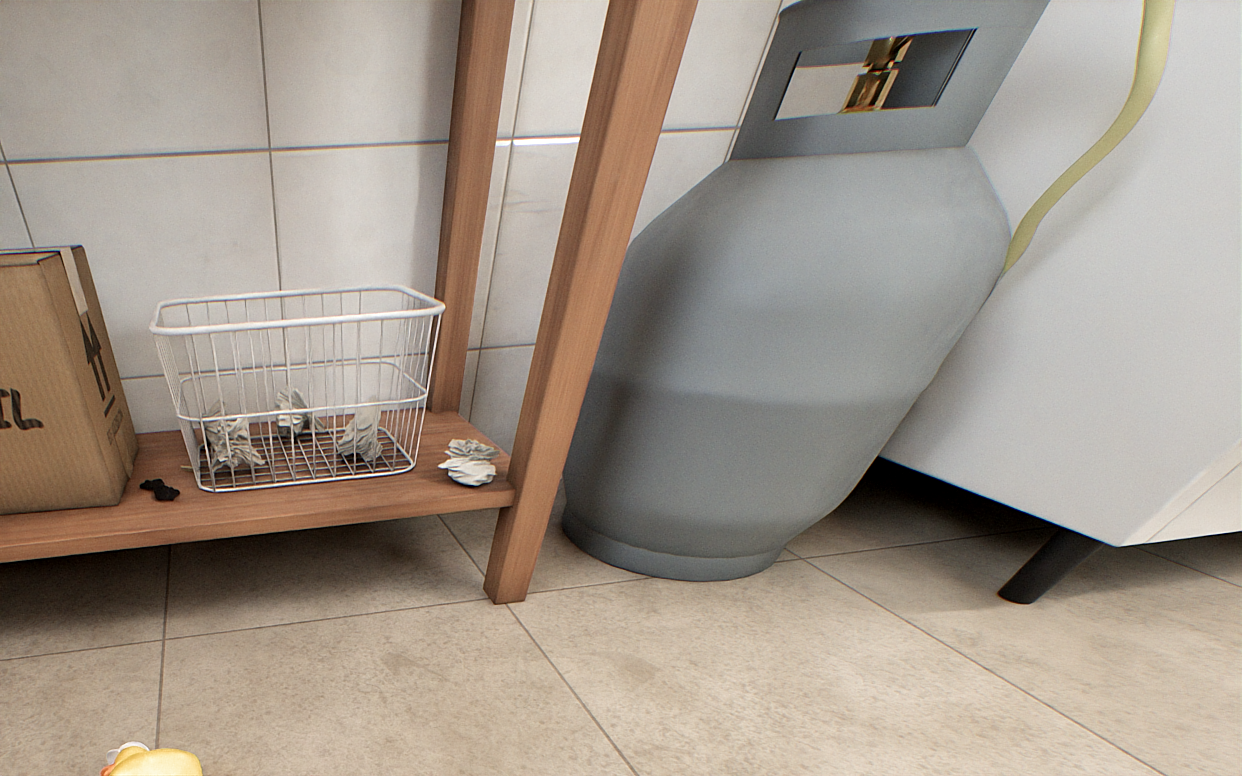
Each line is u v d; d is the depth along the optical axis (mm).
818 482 570
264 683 580
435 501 566
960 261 445
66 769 503
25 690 587
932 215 436
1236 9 433
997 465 609
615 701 539
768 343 493
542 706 538
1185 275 474
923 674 550
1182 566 672
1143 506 515
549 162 640
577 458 689
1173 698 513
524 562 628
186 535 548
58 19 510
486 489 576
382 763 493
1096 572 670
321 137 594
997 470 610
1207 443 476
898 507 815
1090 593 639
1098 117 506
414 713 538
